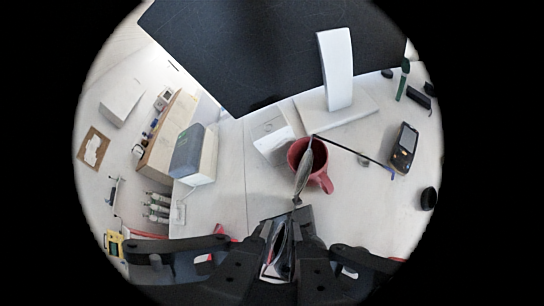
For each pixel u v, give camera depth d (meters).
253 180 0.373
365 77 0.355
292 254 0.060
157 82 2.385
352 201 0.229
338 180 0.268
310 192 0.287
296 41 0.193
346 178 0.260
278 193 0.322
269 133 0.258
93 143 0.854
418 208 0.117
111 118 1.178
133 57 1.608
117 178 1.139
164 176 1.759
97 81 0.833
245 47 0.199
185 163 0.346
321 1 0.109
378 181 0.215
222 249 0.054
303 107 0.398
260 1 0.120
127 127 1.567
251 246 0.055
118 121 1.276
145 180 1.719
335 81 0.258
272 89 0.299
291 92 0.313
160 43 0.144
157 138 1.709
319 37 0.174
